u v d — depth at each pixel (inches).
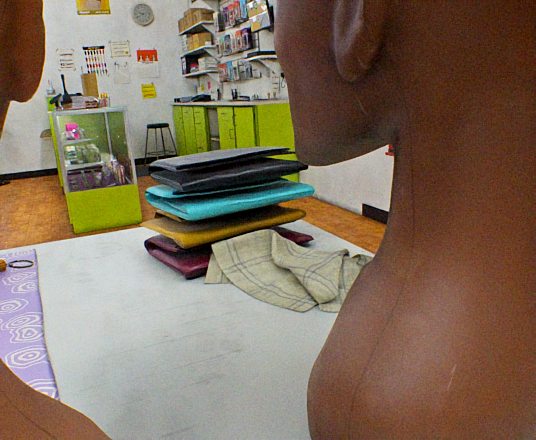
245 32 193.73
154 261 23.12
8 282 21.40
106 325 16.82
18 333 16.49
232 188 21.79
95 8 256.10
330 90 9.19
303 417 11.47
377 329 9.20
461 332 8.46
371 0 7.17
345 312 10.23
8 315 17.99
